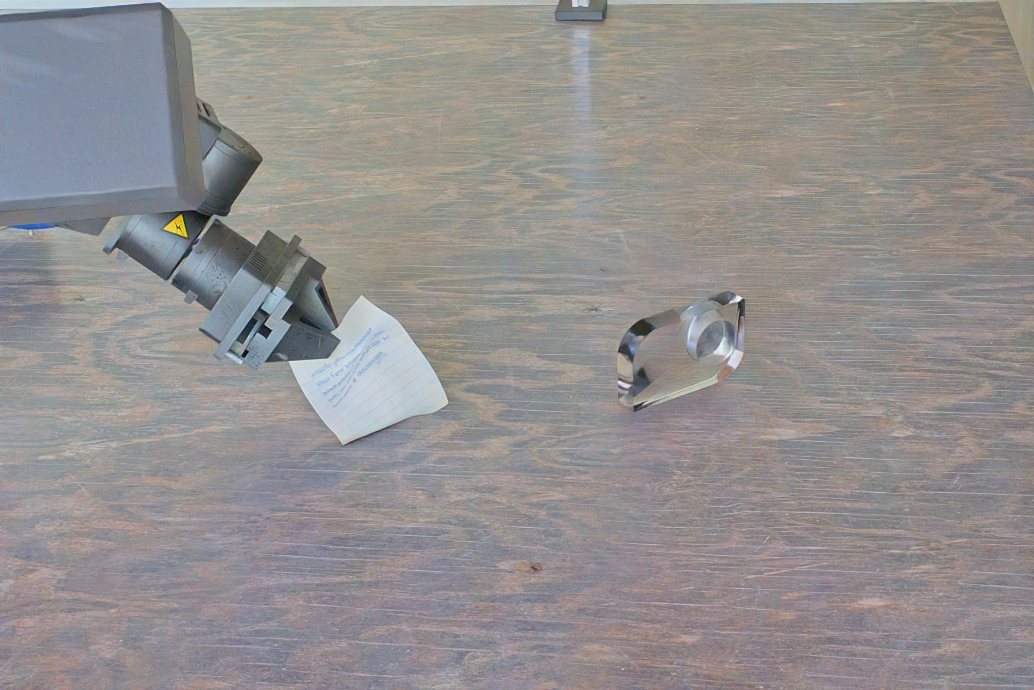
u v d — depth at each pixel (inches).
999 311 51.96
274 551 42.23
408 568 41.28
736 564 40.76
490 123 69.20
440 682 37.33
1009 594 39.16
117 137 9.43
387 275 56.51
